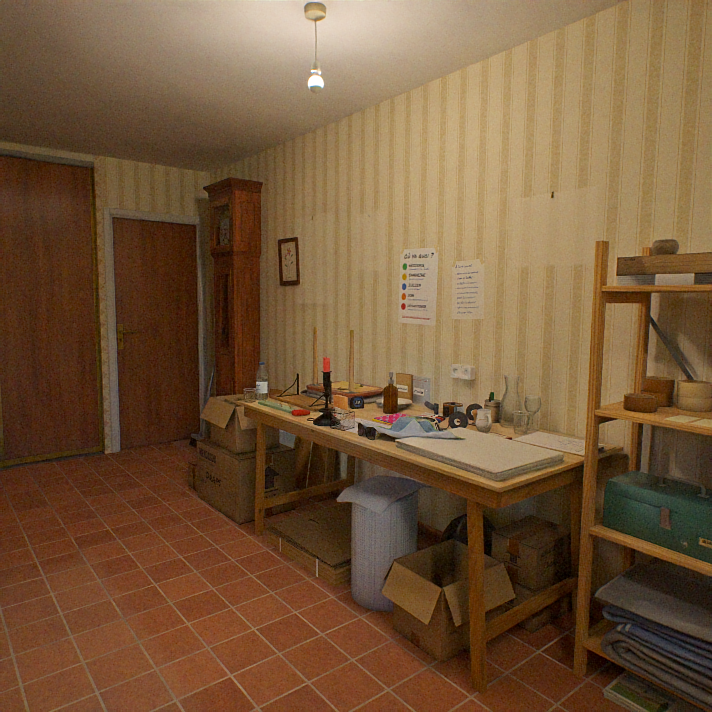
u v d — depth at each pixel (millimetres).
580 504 2282
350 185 3510
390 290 3270
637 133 2120
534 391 2540
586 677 1987
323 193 3743
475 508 1869
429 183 2978
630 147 2143
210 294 5232
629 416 1793
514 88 2533
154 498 3716
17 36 2457
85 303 4617
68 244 4501
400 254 3184
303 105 3307
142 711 1806
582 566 1951
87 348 4656
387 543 2357
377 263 3348
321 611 2392
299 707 1830
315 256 3859
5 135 3978
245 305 4374
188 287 5125
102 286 4634
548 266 2449
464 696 1887
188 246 5092
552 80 2383
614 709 1833
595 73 2234
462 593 2055
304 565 2779
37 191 4334
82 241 4563
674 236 2038
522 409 2597
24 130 3853
